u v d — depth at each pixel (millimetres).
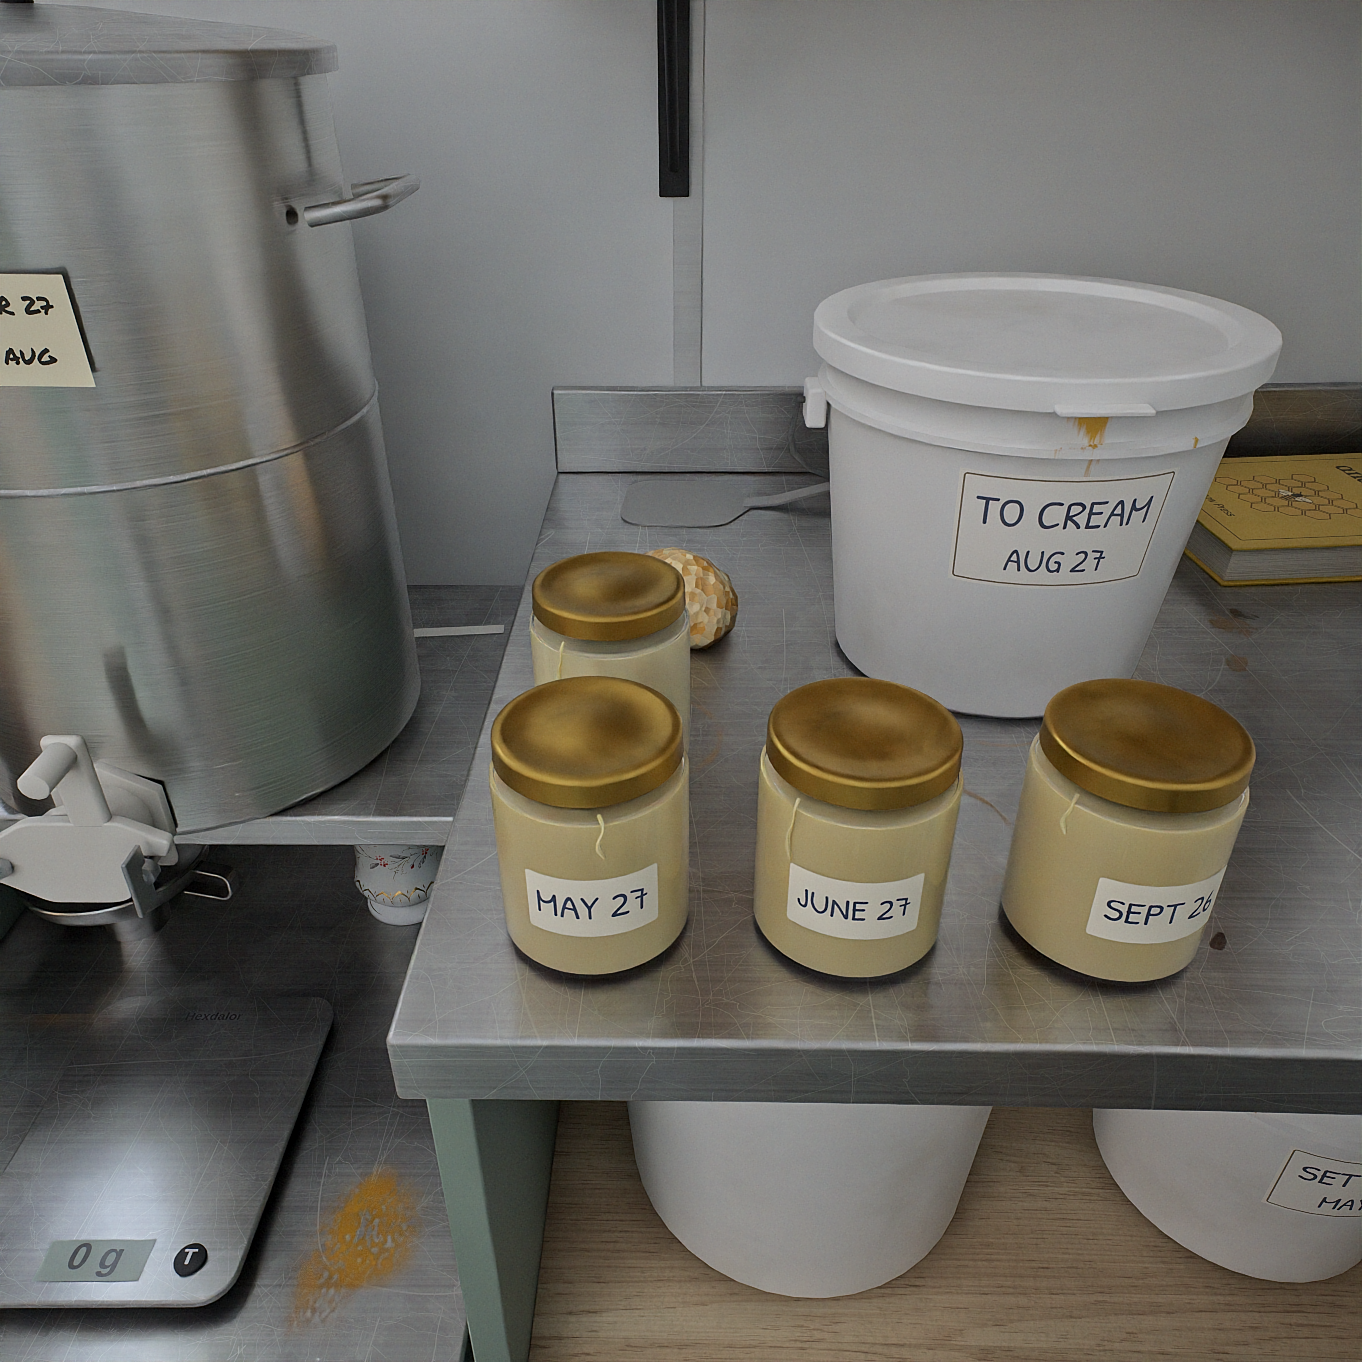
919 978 427
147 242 508
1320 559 714
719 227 813
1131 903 397
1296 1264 659
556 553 766
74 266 498
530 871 401
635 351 863
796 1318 657
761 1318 658
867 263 825
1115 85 761
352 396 637
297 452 601
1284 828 504
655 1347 644
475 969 432
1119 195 798
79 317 508
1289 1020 409
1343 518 739
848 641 623
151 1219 654
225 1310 626
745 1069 407
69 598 574
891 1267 661
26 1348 611
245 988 829
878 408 519
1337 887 471
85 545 560
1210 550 731
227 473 574
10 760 648
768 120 775
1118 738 398
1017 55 753
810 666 631
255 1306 627
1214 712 411
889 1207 613
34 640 588
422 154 791
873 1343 645
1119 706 416
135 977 840
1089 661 561
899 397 506
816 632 666
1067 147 782
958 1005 415
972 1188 728
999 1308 663
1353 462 828
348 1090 750
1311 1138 581
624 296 841
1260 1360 639
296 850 964
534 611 504
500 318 851
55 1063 772
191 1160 686
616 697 424
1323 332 847
